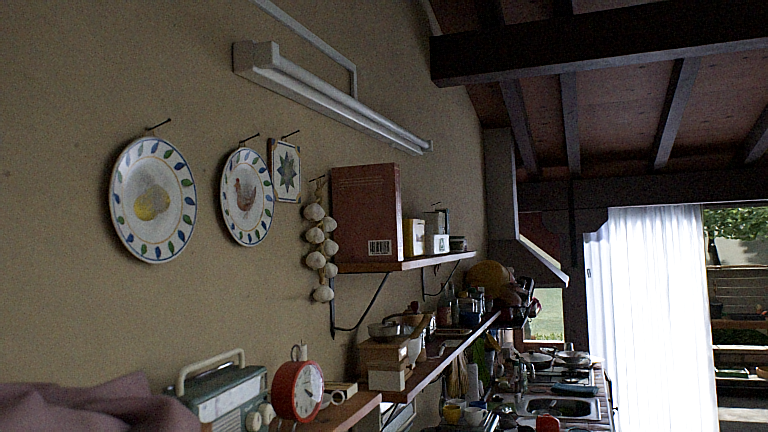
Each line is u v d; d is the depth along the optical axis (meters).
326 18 1.559
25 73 0.695
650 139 4.111
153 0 0.916
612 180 4.419
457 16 2.805
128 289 0.833
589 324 4.715
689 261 4.545
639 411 4.591
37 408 0.504
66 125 0.746
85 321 0.758
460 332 2.190
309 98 1.331
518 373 3.555
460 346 1.993
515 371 3.614
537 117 3.838
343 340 1.554
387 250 1.447
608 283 4.693
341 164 1.605
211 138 1.041
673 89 3.202
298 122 1.370
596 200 4.451
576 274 4.481
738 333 7.979
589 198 4.468
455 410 1.966
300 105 1.385
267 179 1.186
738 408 6.049
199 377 0.870
